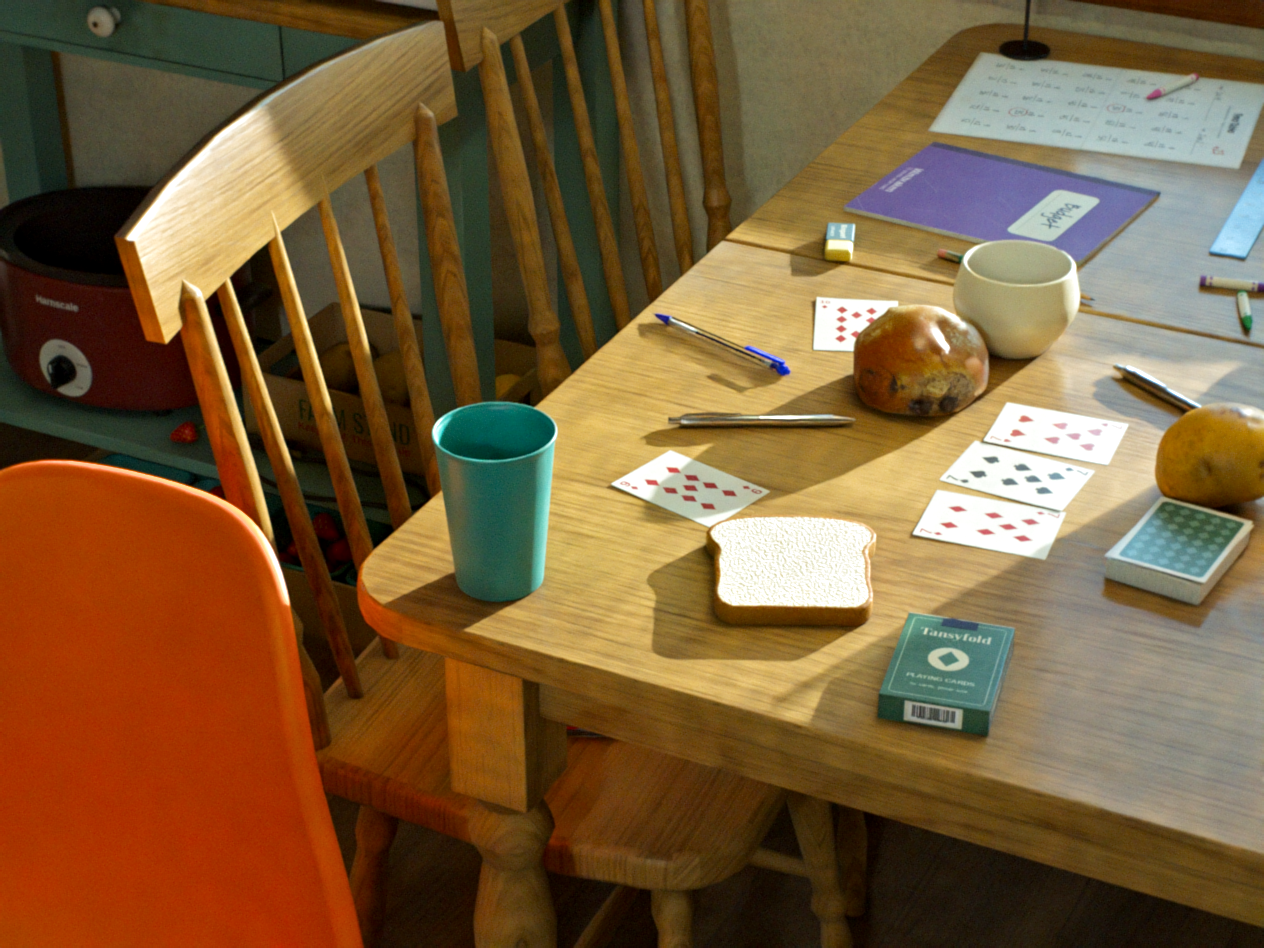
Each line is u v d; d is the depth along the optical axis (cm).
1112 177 217.1
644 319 193.6
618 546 164.3
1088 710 147.7
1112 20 251.4
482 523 154.9
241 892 166.2
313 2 245.0
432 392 262.7
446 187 209.8
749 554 160.8
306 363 195.2
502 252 299.9
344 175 199.2
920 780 144.1
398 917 247.6
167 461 289.6
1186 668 151.5
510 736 165.5
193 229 179.3
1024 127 227.2
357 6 243.8
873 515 167.5
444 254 211.1
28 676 165.9
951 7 258.8
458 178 248.4
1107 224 207.5
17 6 267.0
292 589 289.4
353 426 285.0
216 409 181.2
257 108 188.2
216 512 156.1
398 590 159.8
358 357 202.2
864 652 153.2
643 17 276.1
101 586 161.5
